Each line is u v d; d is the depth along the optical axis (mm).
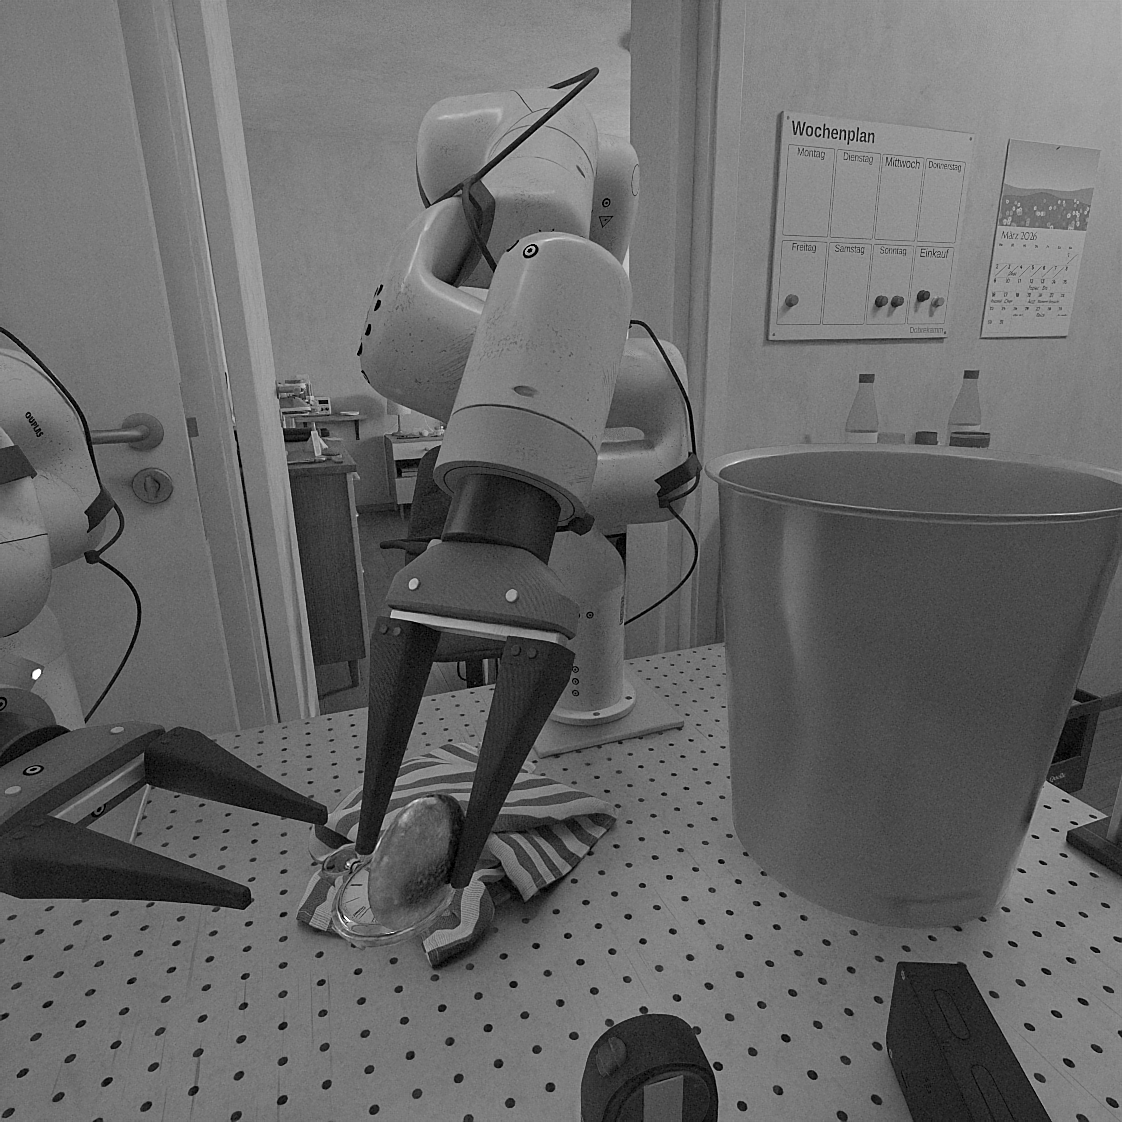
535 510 319
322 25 2965
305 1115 413
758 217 1400
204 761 350
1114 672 2274
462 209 435
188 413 1120
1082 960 507
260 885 590
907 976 412
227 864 615
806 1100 417
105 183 921
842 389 1585
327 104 3928
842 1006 475
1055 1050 444
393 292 383
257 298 1610
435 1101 419
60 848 286
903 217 1513
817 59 1357
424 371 388
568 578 779
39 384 631
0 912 566
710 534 1546
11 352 631
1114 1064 434
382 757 313
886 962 508
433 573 324
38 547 428
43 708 373
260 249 4530
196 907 568
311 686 1980
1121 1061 436
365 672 2645
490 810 288
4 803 301
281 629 1374
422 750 784
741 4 1266
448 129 541
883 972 500
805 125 1375
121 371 982
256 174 4415
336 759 769
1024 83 1545
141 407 1002
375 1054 448
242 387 1239
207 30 1138
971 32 1464
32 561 421
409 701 325
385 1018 472
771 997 482
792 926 541
